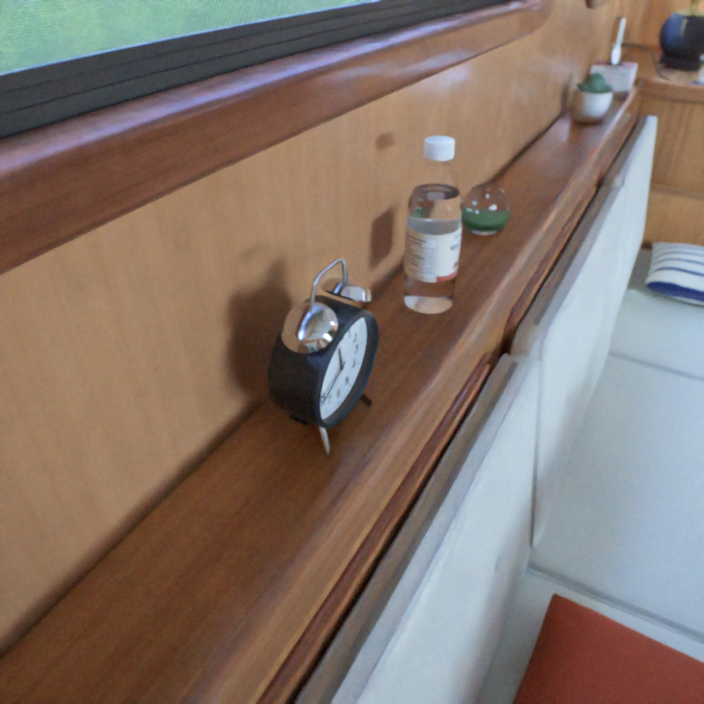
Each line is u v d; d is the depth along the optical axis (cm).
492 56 79.7
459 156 79.3
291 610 35.4
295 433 48.7
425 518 49.4
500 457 57.8
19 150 26.2
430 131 68.0
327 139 49.0
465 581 52.6
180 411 42.2
